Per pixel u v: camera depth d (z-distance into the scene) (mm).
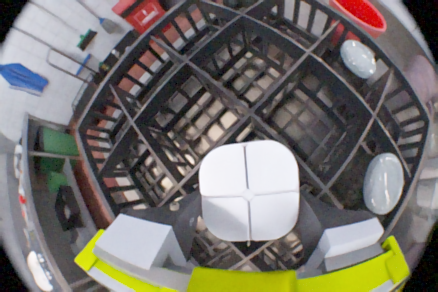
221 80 239
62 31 814
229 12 166
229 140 151
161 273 51
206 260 206
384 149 112
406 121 114
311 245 71
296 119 202
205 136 237
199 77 192
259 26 154
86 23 985
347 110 181
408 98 125
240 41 220
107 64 1534
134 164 239
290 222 101
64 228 1106
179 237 83
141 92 265
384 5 92
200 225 230
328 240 53
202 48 164
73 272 882
